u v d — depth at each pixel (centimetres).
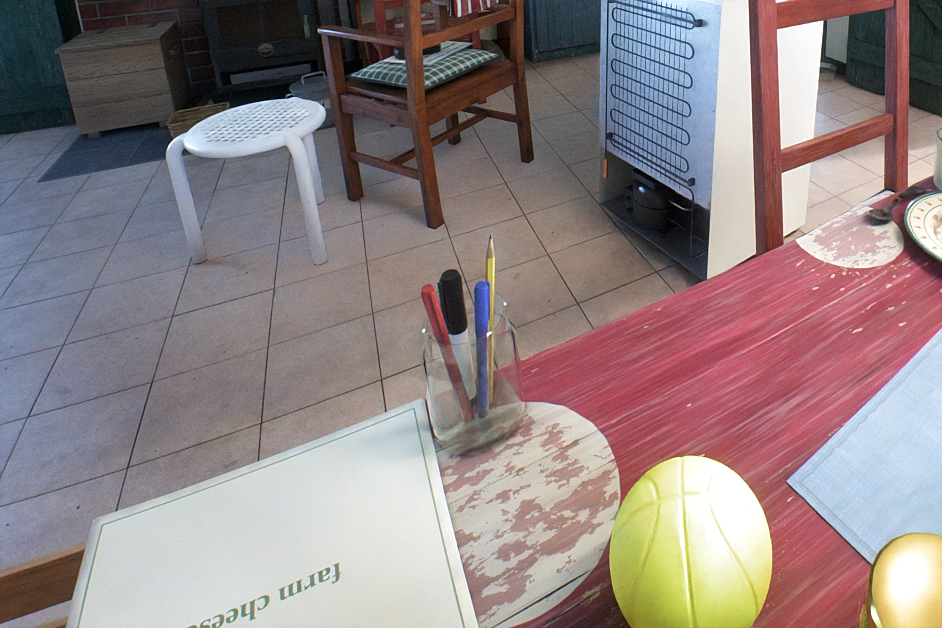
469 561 35.7
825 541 37.2
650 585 28.6
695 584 28.3
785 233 185.7
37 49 252.1
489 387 47.2
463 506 39.3
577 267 174.9
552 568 35.5
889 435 45.0
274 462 41.2
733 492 32.4
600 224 197.2
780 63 168.6
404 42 179.0
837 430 45.7
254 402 123.5
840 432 45.4
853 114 288.2
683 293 62.1
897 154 127.6
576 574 35.2
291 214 198.9
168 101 265.0
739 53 154.8
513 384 50.1
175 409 119.7
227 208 200.9
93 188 209.4
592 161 241.4
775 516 39.0
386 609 32.2
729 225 164.0
